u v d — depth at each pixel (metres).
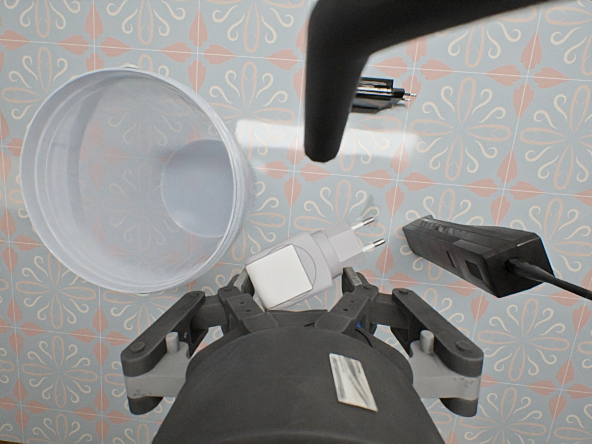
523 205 0.402
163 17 0.389
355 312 0.111
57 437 0.508
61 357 0.482
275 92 0.396
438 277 0.424
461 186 0.402
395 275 0.428
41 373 0.489
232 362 0.058
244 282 0.163
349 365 0.054
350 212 0.417
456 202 0.406
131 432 0.498
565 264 0.411
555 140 0.386
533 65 0.373
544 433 0.455
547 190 0.397
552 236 0.406
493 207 0.404
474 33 0.371
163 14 0.388
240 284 0.160
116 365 0.478
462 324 0.434
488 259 0.226
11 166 0.434
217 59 0.394
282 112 0.400
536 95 0.379
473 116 0.387
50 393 0.495
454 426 0.461
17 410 0.504
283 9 0.379
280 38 0.385
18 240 0.453
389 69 0.384
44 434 0.509
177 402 0.058
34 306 0.470
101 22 0.394
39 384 0.493
